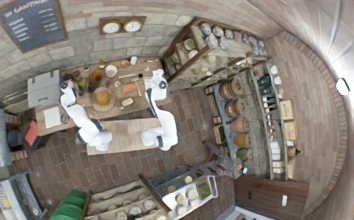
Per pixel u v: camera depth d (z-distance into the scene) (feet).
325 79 3.708
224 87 8.663
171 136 3.492
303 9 0.909
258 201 8.068
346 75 1.046
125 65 4.996
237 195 10.165
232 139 9.296
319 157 4.427
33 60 2.511
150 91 3.509
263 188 7.784
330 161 3.726
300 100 5.333
